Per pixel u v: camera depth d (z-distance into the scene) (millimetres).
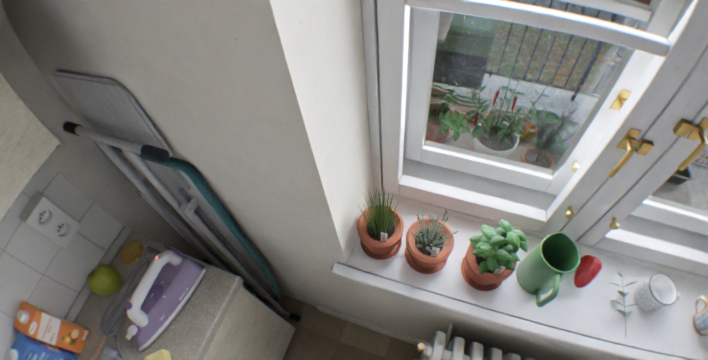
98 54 500
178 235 1255
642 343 749
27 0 429
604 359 909
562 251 802
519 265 875
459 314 854
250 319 1092
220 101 495
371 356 1573
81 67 555
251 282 1297
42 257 731
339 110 589
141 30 417
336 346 1608
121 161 762
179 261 854
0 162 377
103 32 446
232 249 1141
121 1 381
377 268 924
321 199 651
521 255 919
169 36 411
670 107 491
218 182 771
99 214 892
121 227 980
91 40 473
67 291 820
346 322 1673
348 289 1173
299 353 1596
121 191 960
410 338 1529
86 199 840
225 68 429
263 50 380
